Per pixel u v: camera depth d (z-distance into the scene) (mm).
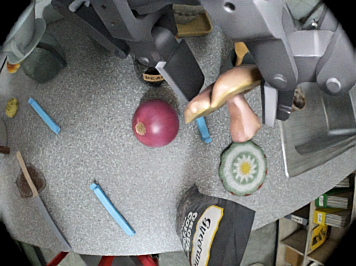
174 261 1100
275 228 1222
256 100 353
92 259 751
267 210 323
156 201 303
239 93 90
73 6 54
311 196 341
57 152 291
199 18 364
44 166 283
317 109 581
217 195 316
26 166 275
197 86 112
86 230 277
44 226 262
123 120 316
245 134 89
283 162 342
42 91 302
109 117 313
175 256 1108
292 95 57
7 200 251
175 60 88
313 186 346
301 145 538
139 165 308
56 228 262
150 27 64
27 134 285
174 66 89
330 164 363
